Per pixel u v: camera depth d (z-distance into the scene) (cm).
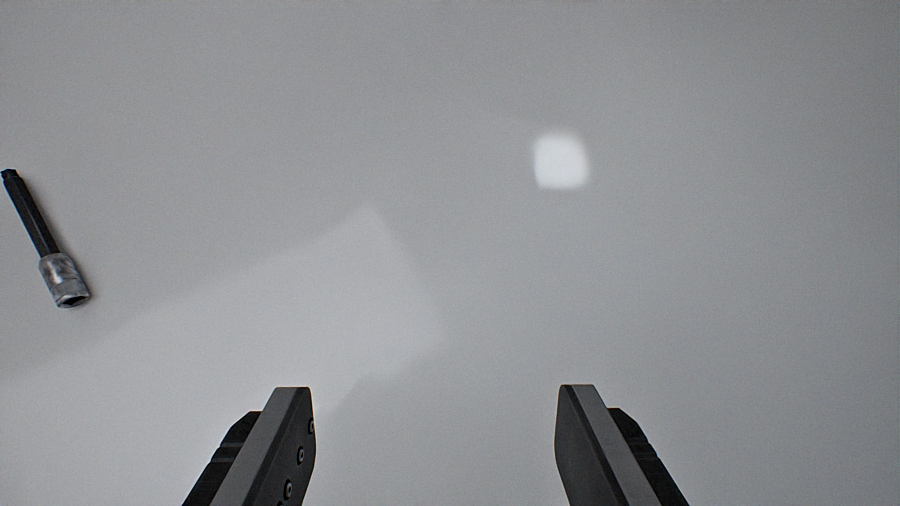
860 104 40.2
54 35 34.1
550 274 34.1
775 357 34.5
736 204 36.9
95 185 32.1
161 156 33.0
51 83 33.3
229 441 9.3
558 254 34.5
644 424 32.4
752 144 38.2
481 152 35.6
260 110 34.5
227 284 31.6
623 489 7.7
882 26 42.3
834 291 36.1
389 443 30.5
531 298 33.5
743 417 33.3
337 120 34.9
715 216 36.5
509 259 34.0
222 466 8.7
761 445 33.0
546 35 38.4
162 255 31.5
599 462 8.3
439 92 36.3
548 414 31.9
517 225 34.6
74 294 29.0
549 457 31.3
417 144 35.2
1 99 32.7
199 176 32.9
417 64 36.6
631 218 35.7
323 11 36.8
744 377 33.9
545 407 32.0
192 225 32.2
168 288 31.1
